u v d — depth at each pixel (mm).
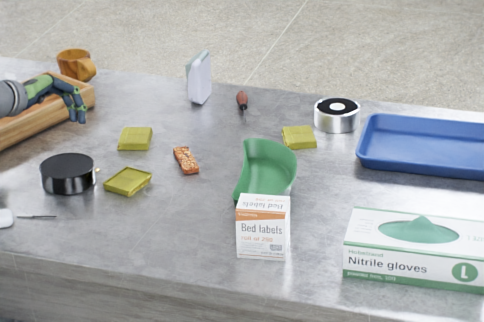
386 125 2320
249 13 5393
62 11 5464
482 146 2246
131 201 2084
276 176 2152
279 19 5312
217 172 2178
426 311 1757
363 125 2349
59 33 5204
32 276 1976
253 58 4893
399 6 5429
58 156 2170
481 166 2171
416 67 4764
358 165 2191
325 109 2328
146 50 5000
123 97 2501
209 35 5148
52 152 2269
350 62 4829
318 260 1892
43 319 2020
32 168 2209
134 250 1933
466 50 4916
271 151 2207
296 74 4727
